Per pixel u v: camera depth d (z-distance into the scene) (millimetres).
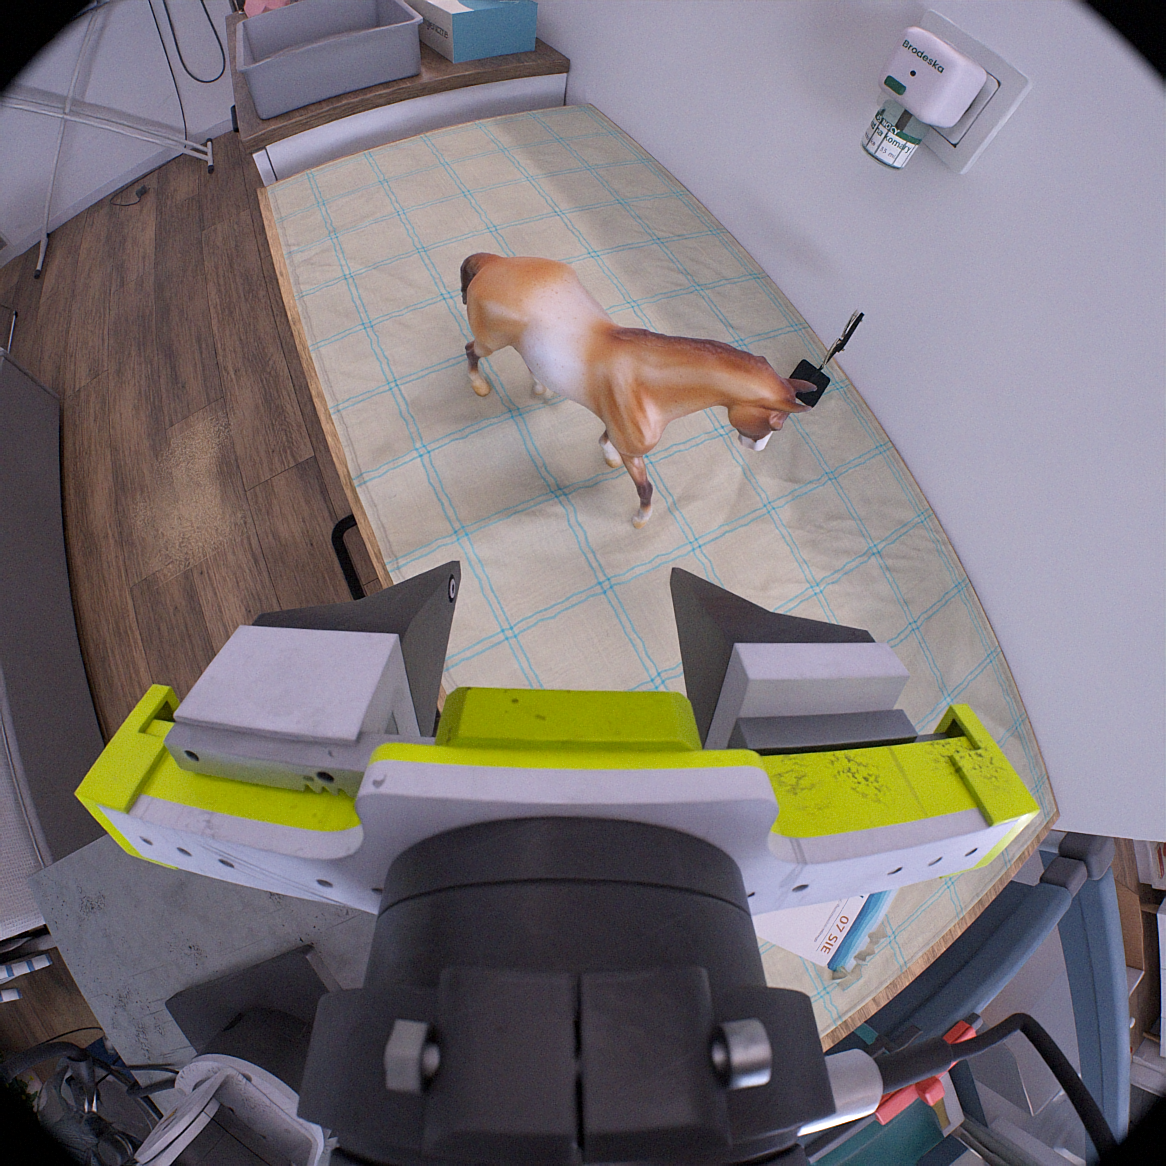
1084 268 173
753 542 341
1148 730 229
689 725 68
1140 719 235
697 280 396
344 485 316
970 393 294
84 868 233
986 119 164
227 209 1272
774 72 266
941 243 251
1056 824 334
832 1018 267
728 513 344
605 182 419
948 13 135
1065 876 328
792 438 366
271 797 73
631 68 380
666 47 327
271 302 1190
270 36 372
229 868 69
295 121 366
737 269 407
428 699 119
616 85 415
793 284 395
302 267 355
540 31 443
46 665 725
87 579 948
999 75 138
